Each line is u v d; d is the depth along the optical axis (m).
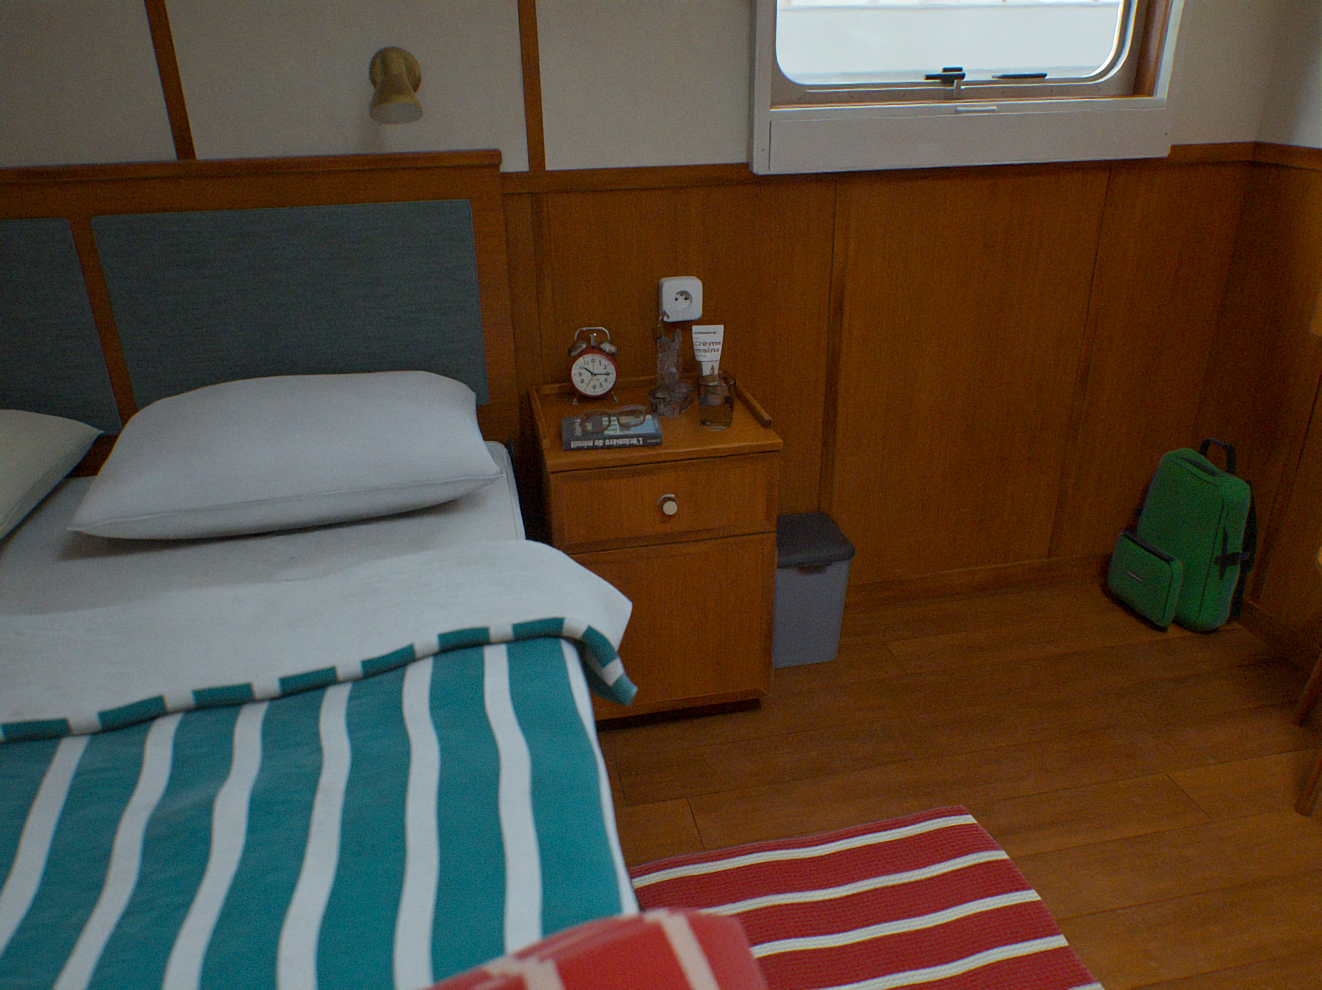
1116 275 2.230
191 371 1.850
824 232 2.052
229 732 1.060
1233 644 2.265
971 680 2.156
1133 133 2.053
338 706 1.095
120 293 1.770
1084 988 1.441
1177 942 1.524
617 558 1.814
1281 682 2.130
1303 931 1.539
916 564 2.439
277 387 1.633
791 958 1.503
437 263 1.858
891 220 2.071
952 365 2.237
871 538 2.381
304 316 1.850
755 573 1.889
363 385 1.654
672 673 1.943
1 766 1.013
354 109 1.782
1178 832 1.734
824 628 2.180
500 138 1.852
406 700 1.092
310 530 1.568
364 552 1.488
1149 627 2.337
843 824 1.766
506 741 1.035
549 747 1.024
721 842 1.732
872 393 2.225
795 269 2.071
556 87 1.836
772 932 1.547
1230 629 2.324
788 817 1.785
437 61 1.779
